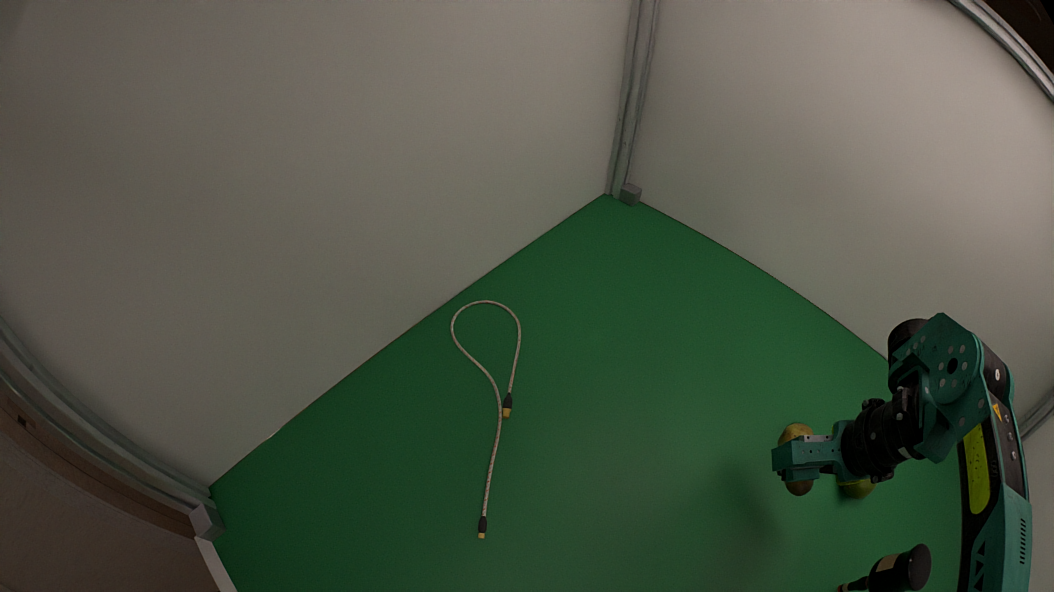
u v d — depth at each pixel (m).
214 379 0.355
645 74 0.638
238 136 0.255
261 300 0.367
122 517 0.437
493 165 0.544
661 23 0.552
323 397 0.520
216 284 0.311
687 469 0.456
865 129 0.397
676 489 0.439
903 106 0.315
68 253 0.156
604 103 0.663
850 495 0.377
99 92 0.122
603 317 0.628
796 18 0.371
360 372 0.551
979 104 0.177
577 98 0.594
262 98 0.252
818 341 0.593
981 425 0.085
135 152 0.180
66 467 0.315
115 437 0.241
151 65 0.150
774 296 0.669
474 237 0.608
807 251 0.614
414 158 0.430
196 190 0.248
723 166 0.658
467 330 0.607
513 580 0.371
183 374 0.315
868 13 0.265
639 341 0.596
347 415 0.504
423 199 0.481
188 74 0.183
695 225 0.790
